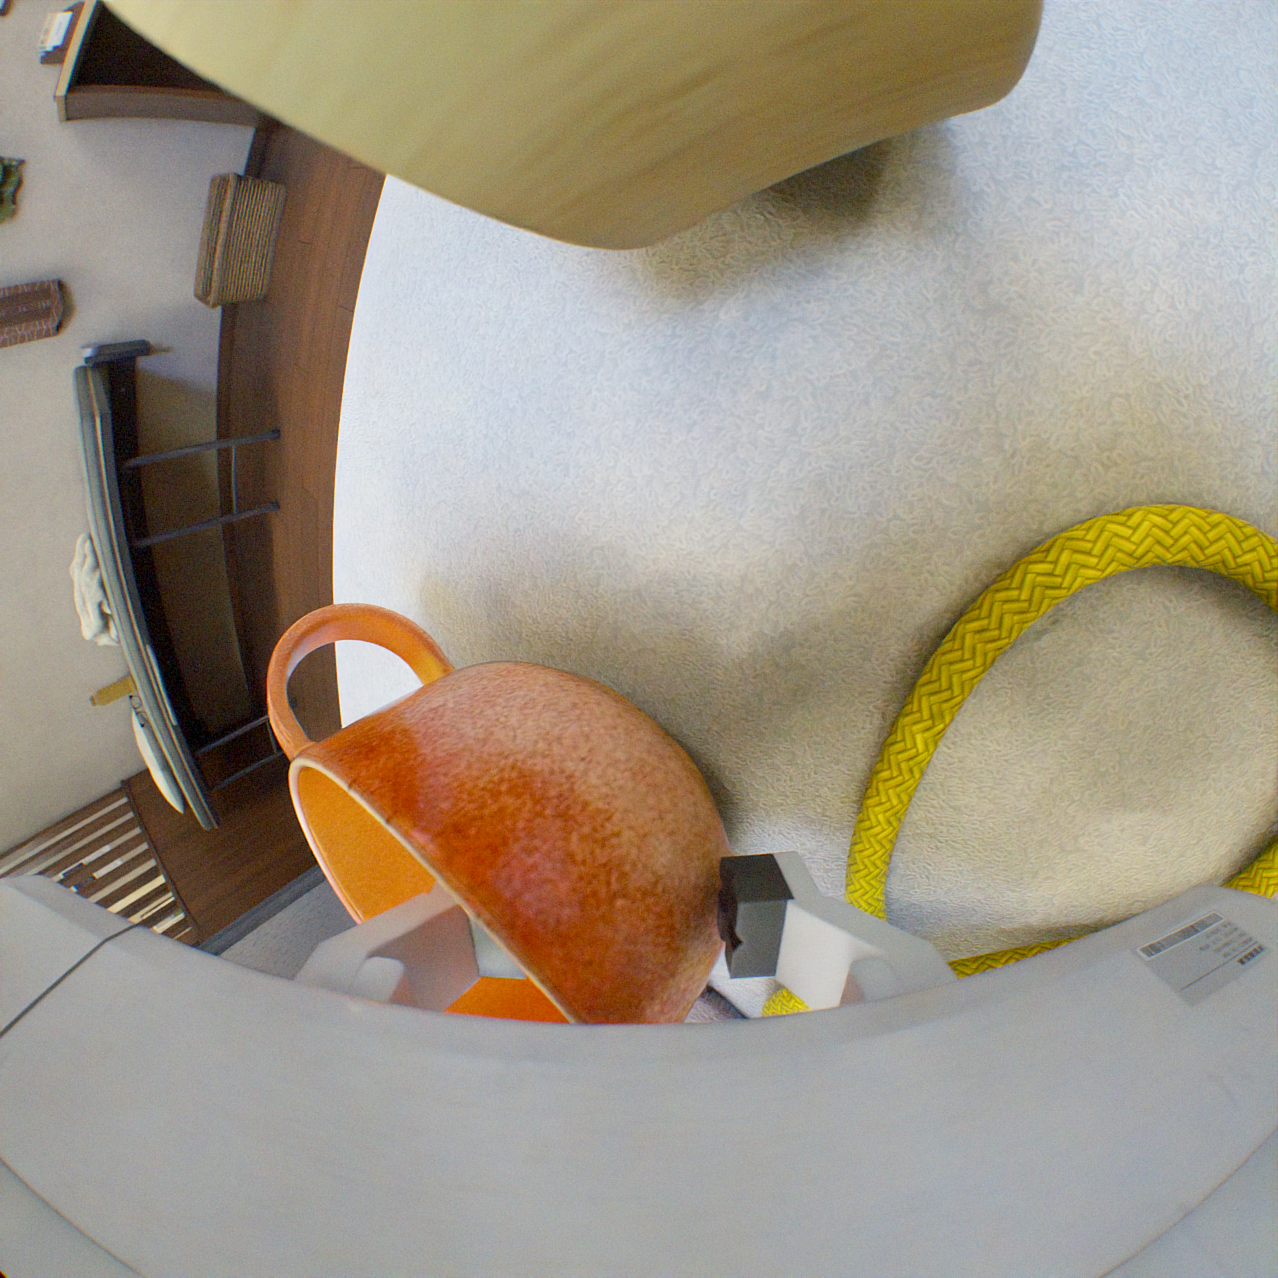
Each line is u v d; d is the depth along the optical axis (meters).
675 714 0.126
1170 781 0.075
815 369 0.086
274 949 1.282
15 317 0.550
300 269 1.042
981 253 0.067
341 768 0.072
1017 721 0.088
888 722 0.100
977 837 0.098
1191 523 0.057
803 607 0.102
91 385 0.805
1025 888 0.096
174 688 1.786
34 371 0.727
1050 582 0.071
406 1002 0.051
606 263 0.096
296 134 0.912
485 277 0.111
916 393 0.080
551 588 0.130
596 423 0.109
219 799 1.891
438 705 0.091
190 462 1.469
